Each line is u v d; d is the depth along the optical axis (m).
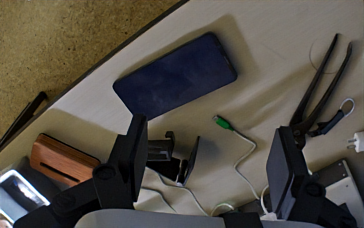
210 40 0.391
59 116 0.488
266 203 0.526
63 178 0.528
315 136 0.448
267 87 0.431
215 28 0.391
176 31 0.398
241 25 0.386
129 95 0.446
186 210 0.586
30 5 1.286
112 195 0.123
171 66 0.416
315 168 0.506
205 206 0.575
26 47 1.408
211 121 0.469
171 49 0.412
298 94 0.432
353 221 0.120
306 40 0.387
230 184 0.539
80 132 0.502
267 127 0.467
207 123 0.472
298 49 0.396
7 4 1.283
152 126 0.483
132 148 0.144
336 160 0.493
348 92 0.422
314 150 0.485
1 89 1.556
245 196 0.553
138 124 0.160
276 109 0.449
